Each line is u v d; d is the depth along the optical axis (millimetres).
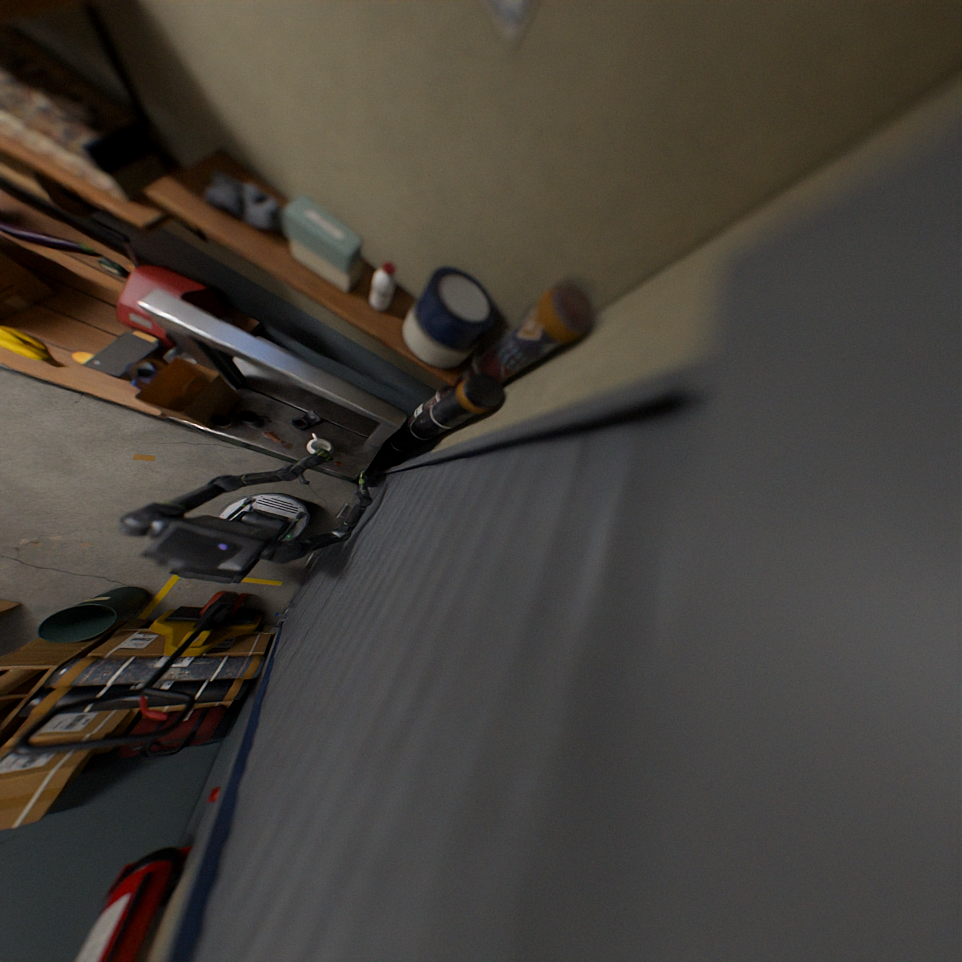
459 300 648
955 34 280
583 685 245
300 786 509
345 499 2070
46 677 1045
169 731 720
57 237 874
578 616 284
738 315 152
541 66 368
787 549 87
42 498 1301
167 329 733
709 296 416
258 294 1018
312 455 1102
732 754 74
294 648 1073
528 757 246
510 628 342
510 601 365
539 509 423
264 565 1767
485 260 649
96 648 1191
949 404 78
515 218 548
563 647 277
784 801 65
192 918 517
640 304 560
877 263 112
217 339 715
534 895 195
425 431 1226
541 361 826
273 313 1110
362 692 527
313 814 431
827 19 291
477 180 506
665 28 320
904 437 81
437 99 423
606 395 362
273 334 1276
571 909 177
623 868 78
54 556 1310
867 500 80
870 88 320
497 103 410
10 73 451
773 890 60
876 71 309
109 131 510
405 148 491
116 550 1420
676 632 97
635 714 205
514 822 228
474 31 357
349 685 576
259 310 1118
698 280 457
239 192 557
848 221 132
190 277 1034
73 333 904
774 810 65
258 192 578
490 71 384
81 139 489
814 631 75
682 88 354
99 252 947
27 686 1049
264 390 1192
